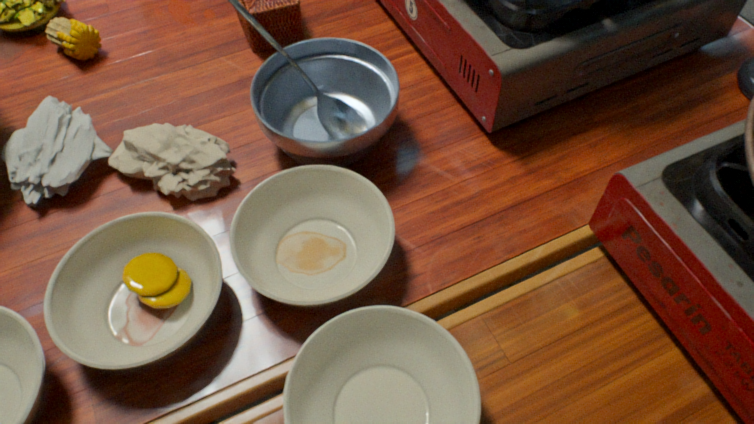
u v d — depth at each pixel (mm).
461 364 401
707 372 416
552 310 462
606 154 551
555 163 546
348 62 568
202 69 624
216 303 427
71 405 426
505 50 504
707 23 581
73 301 448
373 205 484
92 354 422
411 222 511
